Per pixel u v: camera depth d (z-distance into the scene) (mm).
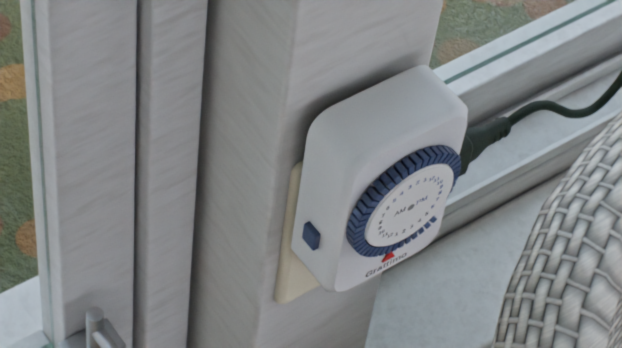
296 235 756
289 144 716
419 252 1015
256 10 673
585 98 1089
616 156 874
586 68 1107
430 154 702
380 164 692
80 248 792
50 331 864
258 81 700
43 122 719
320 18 659
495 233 1029
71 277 806
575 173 876
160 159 762
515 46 1081
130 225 805
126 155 759
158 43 696
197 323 902
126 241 814
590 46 1085
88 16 669
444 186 729
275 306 824
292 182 738
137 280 850
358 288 871
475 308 989
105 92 713
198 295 881
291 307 836
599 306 826
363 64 706
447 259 1012
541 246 844
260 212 759
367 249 728
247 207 770
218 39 718
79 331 849
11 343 869
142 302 858
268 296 811
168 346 903
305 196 729
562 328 817
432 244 1020
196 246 852
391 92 706
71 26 666
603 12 1080
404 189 706
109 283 833
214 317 874
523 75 1054
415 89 708
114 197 778
